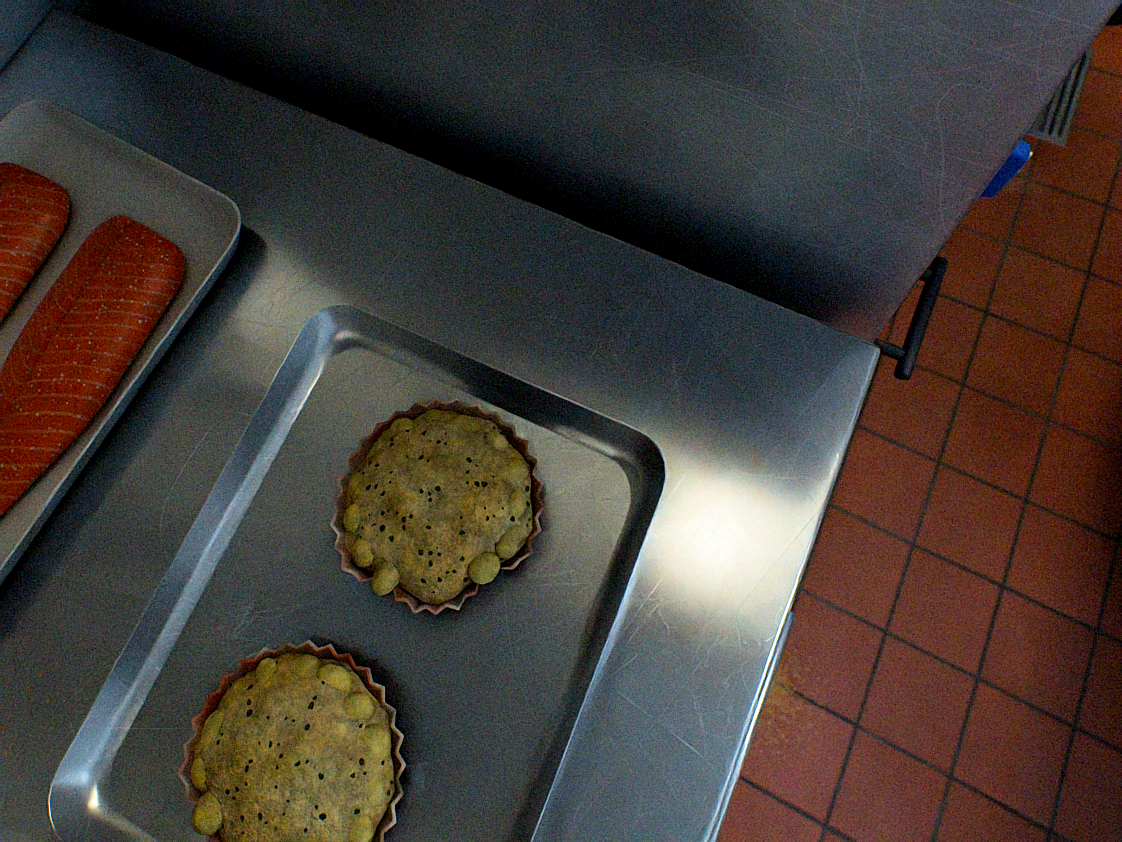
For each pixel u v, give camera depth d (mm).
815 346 425
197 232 490
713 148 382
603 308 446
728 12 308
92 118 535
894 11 273
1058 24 249
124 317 450
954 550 1220
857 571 1224
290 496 424
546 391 410
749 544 392
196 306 464
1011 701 1140
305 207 491
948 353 1331
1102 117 1458
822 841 1104
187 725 388
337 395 443
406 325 455
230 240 482
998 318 1344
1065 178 1423
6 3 544
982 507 1238
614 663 379
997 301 1354
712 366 427
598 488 409
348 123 552
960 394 1305
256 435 427
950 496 1249
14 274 474
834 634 1196
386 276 468
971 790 1107
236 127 519
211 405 450
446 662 386
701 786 357
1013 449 1265
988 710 1139
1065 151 1442
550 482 413
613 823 356
